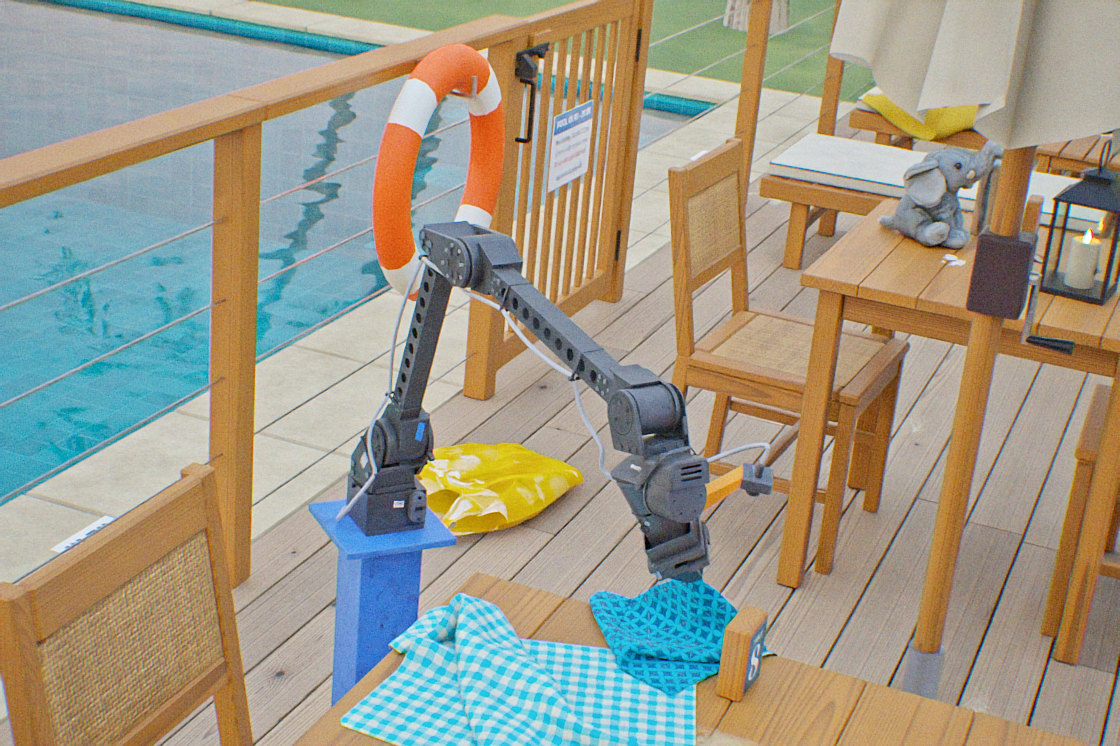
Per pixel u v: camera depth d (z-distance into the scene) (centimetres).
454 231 237.3
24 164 282.9
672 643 215.0
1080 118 245.5
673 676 209.0
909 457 474.2
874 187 606.7
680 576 209.2
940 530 292.9
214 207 344.2
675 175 392.0
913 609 392.2
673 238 396.8
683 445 203.2
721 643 214.4
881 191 606.2
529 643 213.7
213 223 339.4
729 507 433.8
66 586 197.7
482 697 197.6
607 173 552.1
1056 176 633.8
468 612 209.7
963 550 423.0
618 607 222.9
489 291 227.7
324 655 351.0
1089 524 363.3
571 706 201.2
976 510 445.6
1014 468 473.6
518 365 512.3
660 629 219.1
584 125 516.2
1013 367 550.0
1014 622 390.8
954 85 243.8
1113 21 241.3
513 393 491.5
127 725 211.0
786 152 631.0
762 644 208.4
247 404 360.6
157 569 215.2
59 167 284.0
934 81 247.7
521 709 197.3
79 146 296.2
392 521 263.2
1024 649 379.6
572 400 491.6
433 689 201.9
